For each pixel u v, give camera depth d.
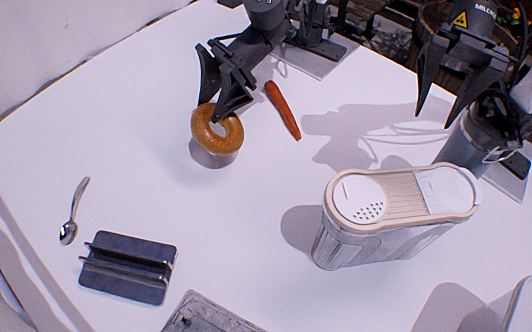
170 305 0.474
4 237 0.514
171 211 0.567
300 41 0.828
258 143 0.661
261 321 0.468
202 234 0.545
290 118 0.676
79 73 0.779
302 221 0.566
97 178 0.598
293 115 0.709
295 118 0.704
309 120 0.702
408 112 0.734
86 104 0.713
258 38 0.502
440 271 0.517
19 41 0.634
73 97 0.727
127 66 0.794
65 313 0.451
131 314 0.461
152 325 0.455
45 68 0.732
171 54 0.824
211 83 0.561
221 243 0.537
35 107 0.707
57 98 0.725
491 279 0.506
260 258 0.525
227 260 0.521
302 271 0.515
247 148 0.652
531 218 0.579
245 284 0.500
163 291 0.476
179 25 0.909
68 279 0.483
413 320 0.469
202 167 0.622
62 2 0.664
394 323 0.467
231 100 0.544
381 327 0.464
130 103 0.716
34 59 0.695
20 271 0.482
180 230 0.547
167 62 0.804
